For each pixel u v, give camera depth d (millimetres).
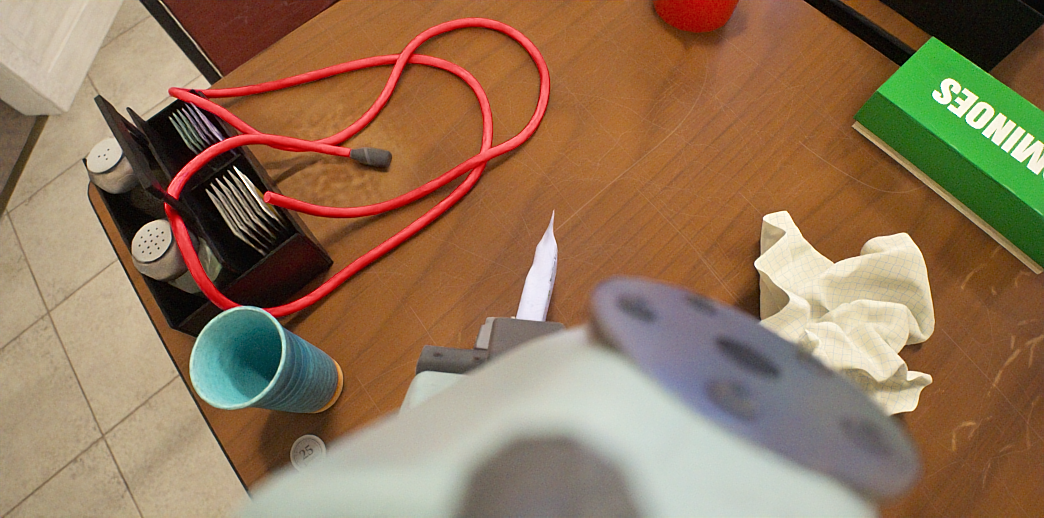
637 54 409
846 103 380
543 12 433
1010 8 340
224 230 340
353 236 368
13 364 1151
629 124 385
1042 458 281
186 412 1082
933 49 344
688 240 349
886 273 300
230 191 323
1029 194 299
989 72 383
